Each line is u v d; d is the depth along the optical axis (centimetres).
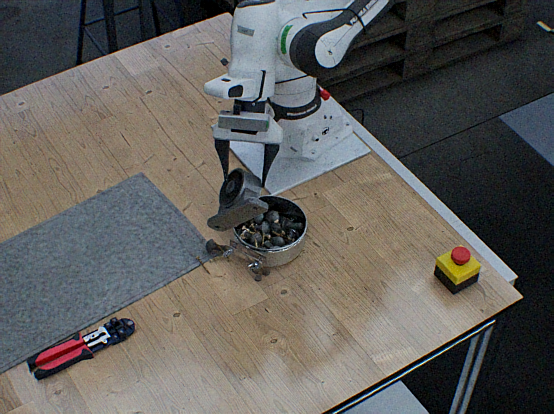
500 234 311.7
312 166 214.6
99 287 189.7
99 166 215.2
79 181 211.7
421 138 345.0
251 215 173.7
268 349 180.1
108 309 185.7
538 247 307.8
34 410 169.1
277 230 198.0
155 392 172.8
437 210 207.1
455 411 223.1
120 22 395.8
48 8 404.4
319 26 161.6
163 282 190.9
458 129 349.0
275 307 187.3
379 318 185.6
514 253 305.8
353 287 191.1
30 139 221.8
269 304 187.8
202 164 216.0
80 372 175.5
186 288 190.4
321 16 189.1
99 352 178.9
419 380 270.8
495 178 330.7
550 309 289.3
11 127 224.9
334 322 184.9
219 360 178.2
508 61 380.1
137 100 232.1
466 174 331.9
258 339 181.8
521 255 305.2
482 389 214.8
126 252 196.4
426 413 235.9
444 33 364.5
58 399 171.0
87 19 397.7
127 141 221.3
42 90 235.0
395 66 367.4
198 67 241.6
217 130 172.4
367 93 360.9
